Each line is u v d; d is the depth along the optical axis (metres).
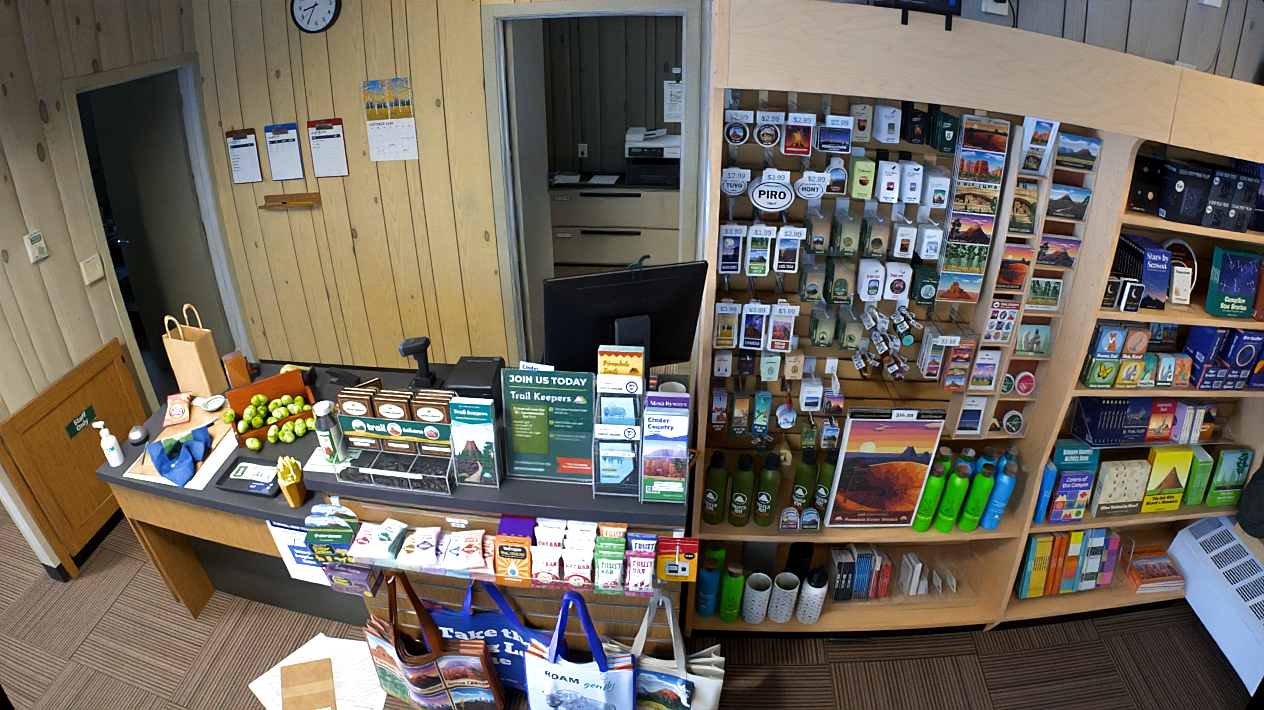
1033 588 1.963
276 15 2.801
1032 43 1.161
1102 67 1.151
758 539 2.006
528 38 3.294
